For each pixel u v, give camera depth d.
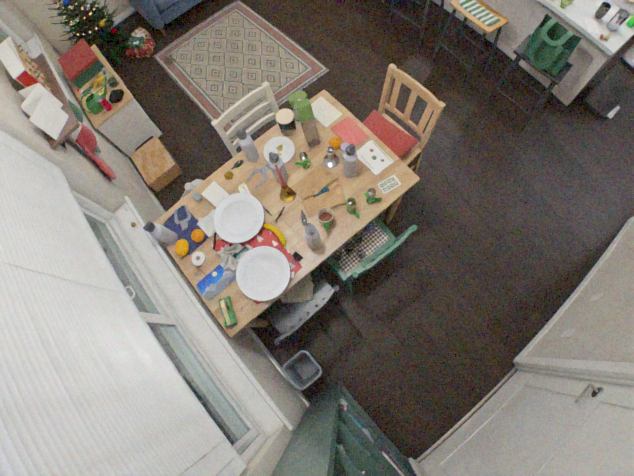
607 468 0.947
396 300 2.456
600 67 2.223
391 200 1.850
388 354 2.372
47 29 2.955
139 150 2.780
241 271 1.788
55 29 3.018
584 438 1.161
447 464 1.885
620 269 1.936
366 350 2.393
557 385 1.660
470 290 2.420
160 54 3.242
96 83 2.496
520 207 2.528
